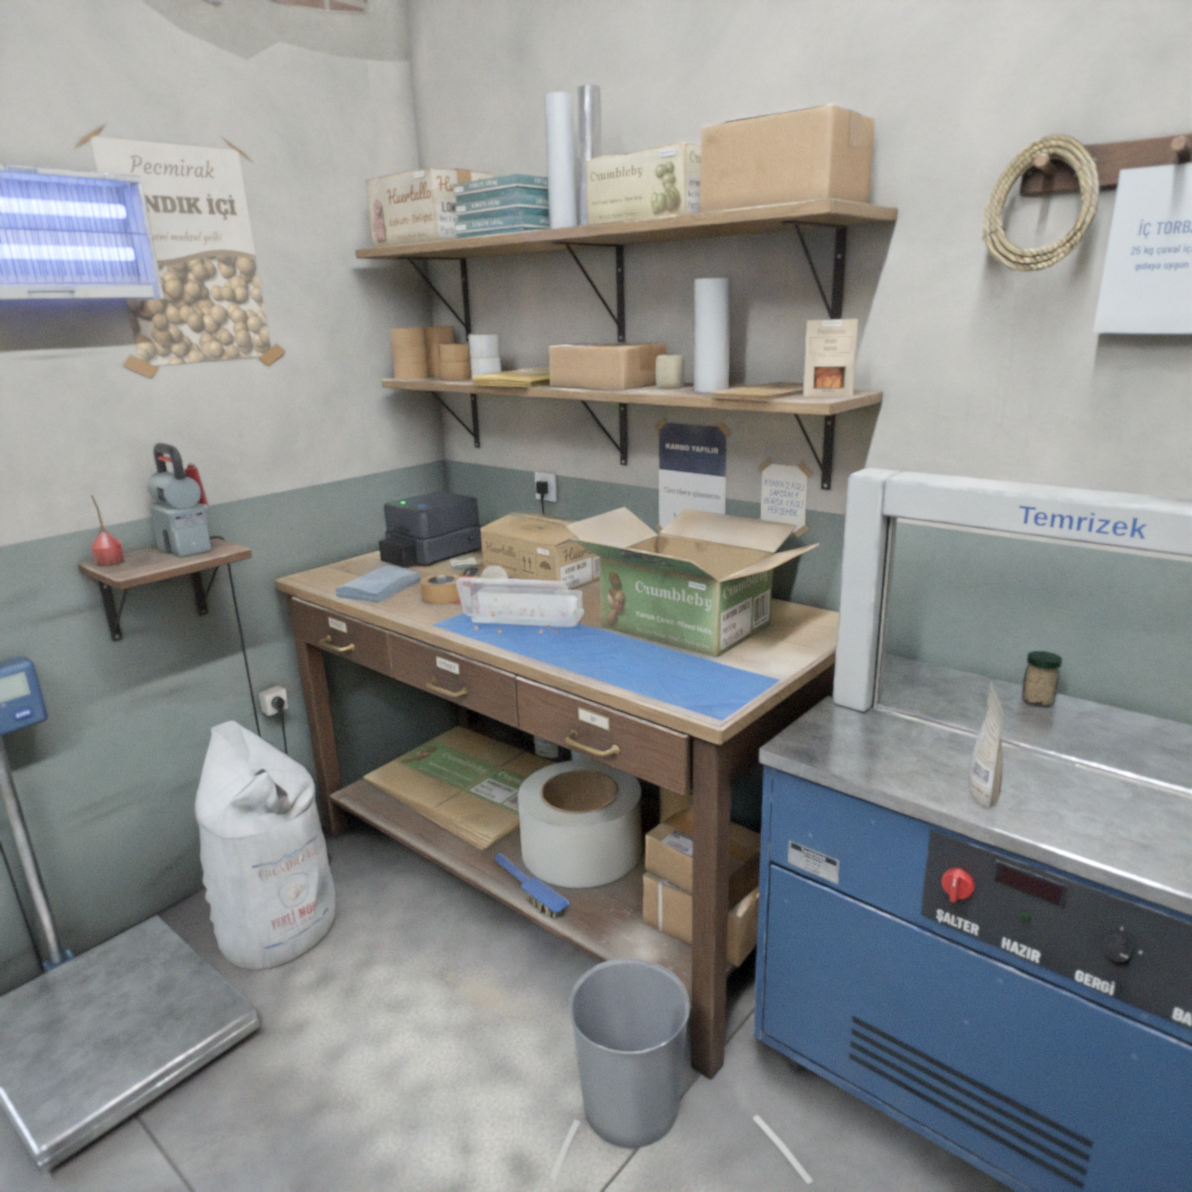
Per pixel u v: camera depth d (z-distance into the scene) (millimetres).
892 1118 1730
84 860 2211
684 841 1965
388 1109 1784
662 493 2305
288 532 2473
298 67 2239
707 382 1913
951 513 1462
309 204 2332
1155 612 1621
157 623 2236
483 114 2354
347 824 2727
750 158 1635
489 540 2359
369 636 2195
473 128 2391
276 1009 2048
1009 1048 1404
